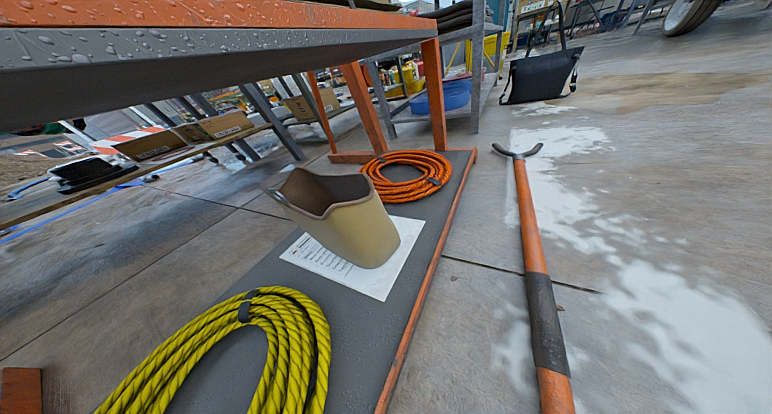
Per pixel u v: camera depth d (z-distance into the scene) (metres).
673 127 0.673
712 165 0.499
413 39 0.405
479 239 0.469
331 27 0.215
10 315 0.619
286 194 0.394
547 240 0.428
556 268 0.376
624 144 0.655
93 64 0.096
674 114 0.741
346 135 1.556
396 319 0.302
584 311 0.312
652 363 0.253
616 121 0.794
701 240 0.361
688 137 0.612
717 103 0.739
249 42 0.151
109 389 0.372
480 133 0.999
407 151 0.732
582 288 0.343
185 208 1.035
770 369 0.229
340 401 0.240
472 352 0.301
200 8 0.125
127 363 0.406
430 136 1.122
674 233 0.381
